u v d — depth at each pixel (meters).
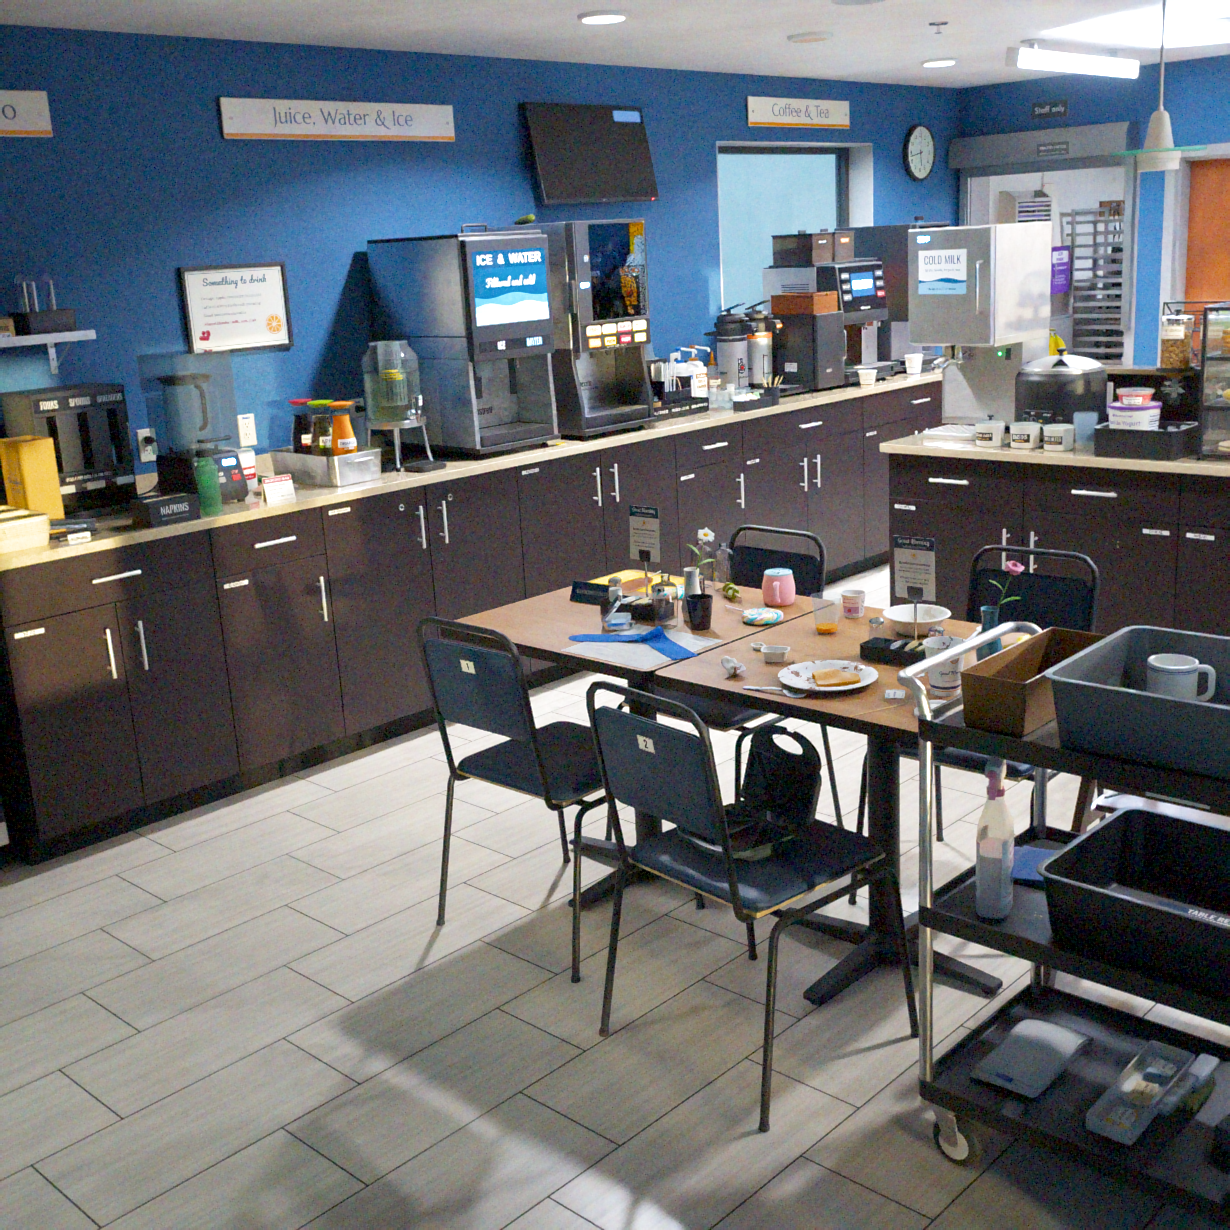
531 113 5.948
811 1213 2.556
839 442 6.809
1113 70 6.794
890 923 3.386
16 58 4.456
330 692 4.835
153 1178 2.759
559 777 3.451
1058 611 3.685
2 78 4.433
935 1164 2.670
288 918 3.814
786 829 2.974
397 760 4.953
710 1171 2.686
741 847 2.900
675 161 6.696
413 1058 3.119
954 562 5.043
